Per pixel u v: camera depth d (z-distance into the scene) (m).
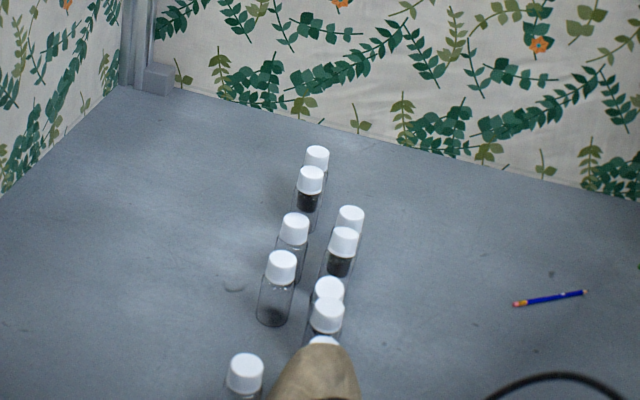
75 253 0.887
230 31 1.209
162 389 0.722
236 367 0.657
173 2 1.223
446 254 0.955
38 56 0.983
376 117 1.181
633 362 0.788
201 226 0.961
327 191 1.056
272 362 0.769
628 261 0.960
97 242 0.910
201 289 0.859
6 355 0.733
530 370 0.778
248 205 1.010
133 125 1.154
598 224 1.034
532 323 0.847
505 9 1.065
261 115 1.222
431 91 1.140
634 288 0.909
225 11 1.200
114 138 1.117
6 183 0.969
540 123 1.103
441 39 1.109
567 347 0.811
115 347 0.764
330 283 0.769
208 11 1.209
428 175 1.115
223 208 0.999
